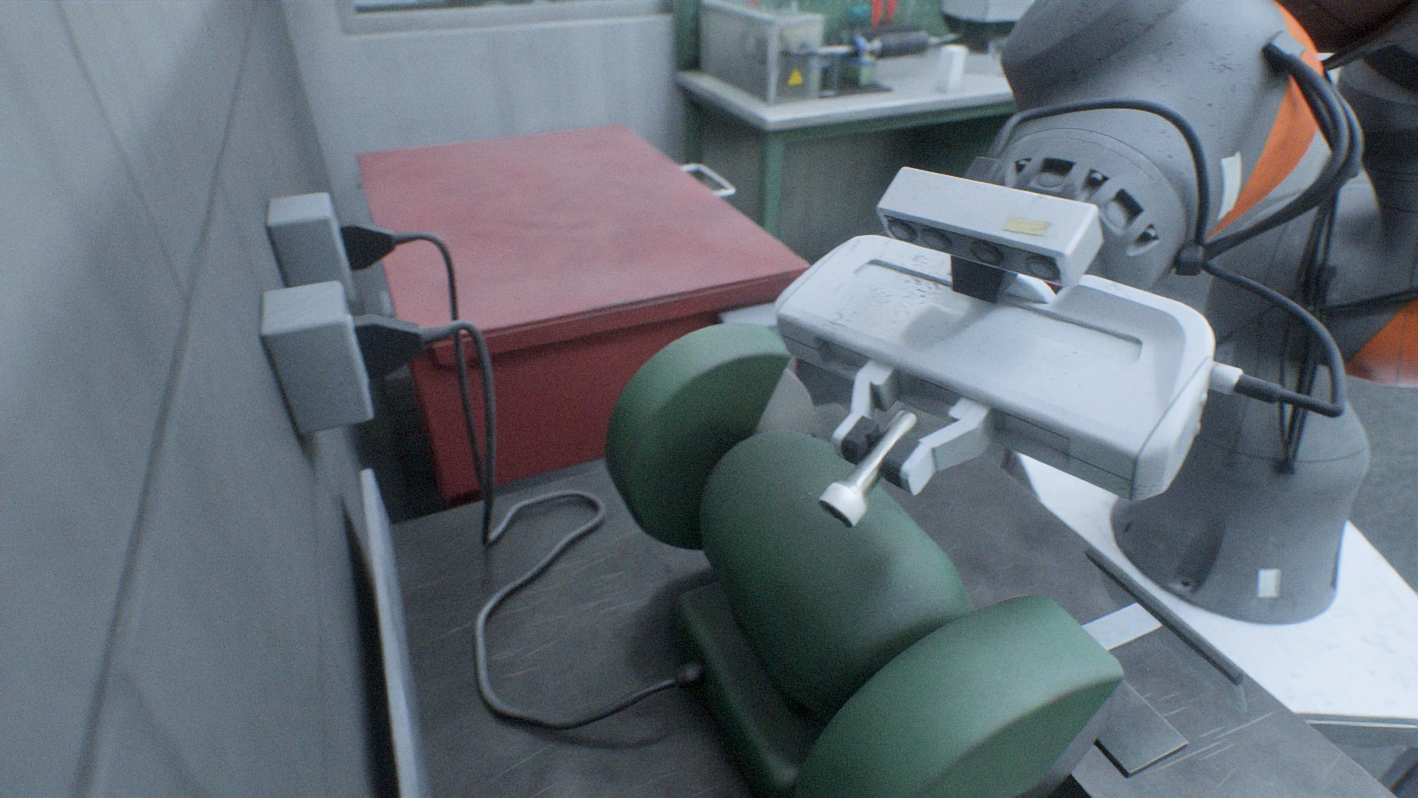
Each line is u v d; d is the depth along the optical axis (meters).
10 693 0.147
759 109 1.981
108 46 0.321
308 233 0.656
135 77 0.351
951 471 0.804
